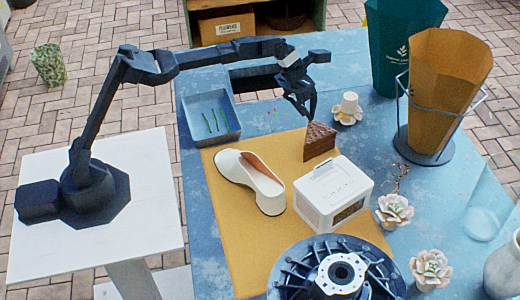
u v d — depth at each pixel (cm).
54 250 105.6
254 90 169.0
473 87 93.9
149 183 119.1
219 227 106.8
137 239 107.1
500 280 84.0
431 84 98.5
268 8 311.9
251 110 134.9
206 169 119.5
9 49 305.7
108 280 197.7
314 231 104.8
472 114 262.1
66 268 102.1
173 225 109.6
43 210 110.4
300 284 91.6
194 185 116.0
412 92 106.8
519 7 350.0
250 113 134.0
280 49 102.5
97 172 111.5
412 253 99.3
